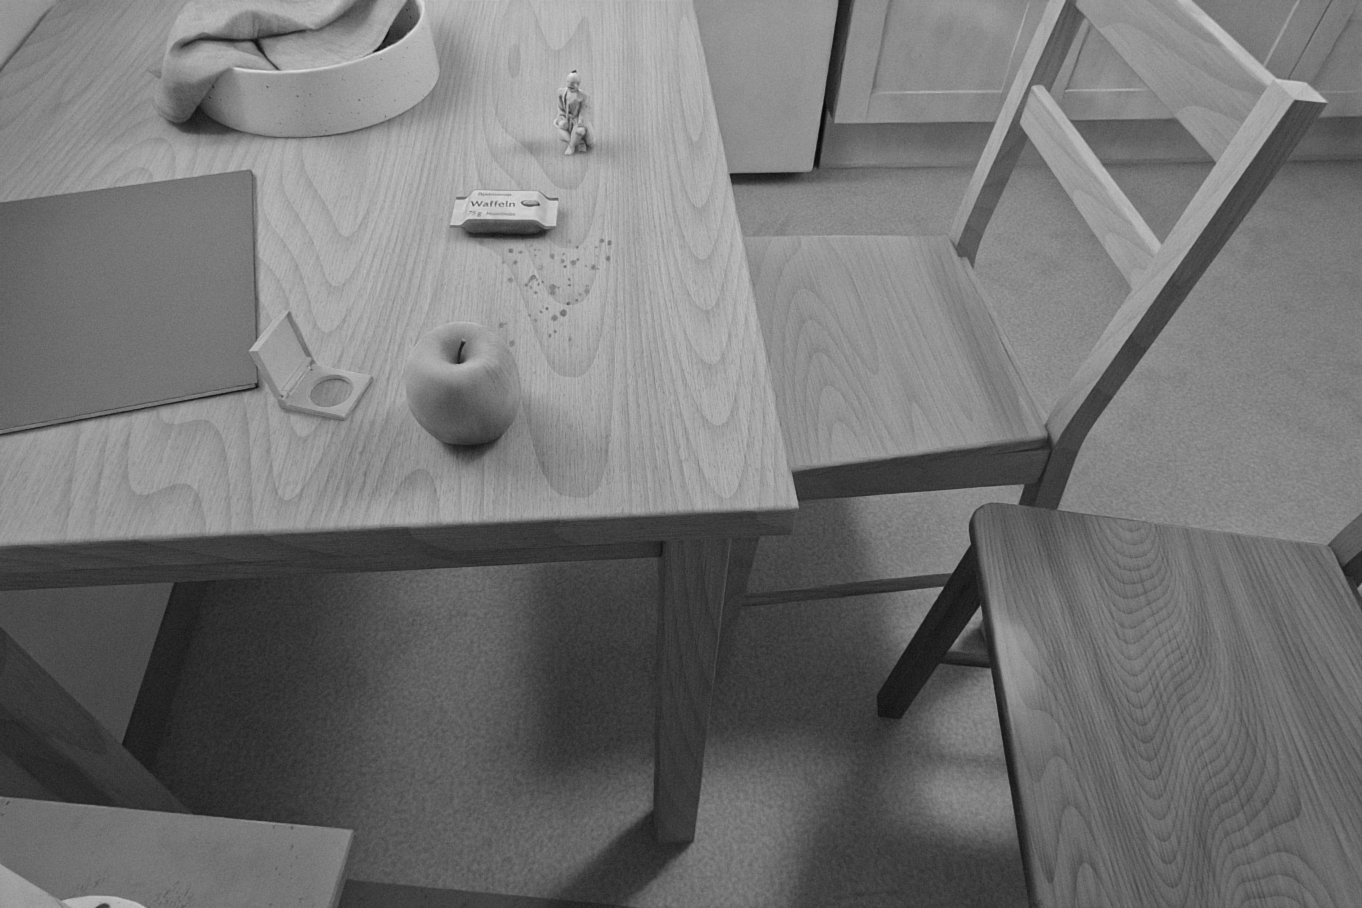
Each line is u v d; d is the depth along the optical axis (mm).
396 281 732
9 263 722
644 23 1043
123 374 647
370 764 1229
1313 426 1701
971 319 1157
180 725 1256
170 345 668
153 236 751
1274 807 763
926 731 1286
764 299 1169
